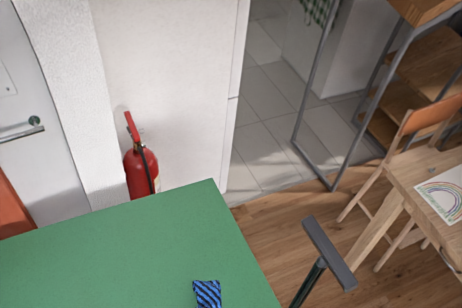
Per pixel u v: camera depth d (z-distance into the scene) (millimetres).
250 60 2899
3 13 825
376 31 2425
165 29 1204
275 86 2775
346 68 2570
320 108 2696
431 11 1474
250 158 2439
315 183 2380
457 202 1408
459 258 1299
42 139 1090
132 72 1285
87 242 1193
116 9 1101
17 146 1071
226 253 1205
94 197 1324
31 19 802
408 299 2064
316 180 2391
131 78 1303
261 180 2366
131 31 1165
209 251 1204
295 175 2399
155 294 1129
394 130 2555
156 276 1155
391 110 2355
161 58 1285
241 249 1214
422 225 1476
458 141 2640
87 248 1184
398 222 2288
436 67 2188
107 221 1231
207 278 1162
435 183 1443
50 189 1267
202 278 1161
